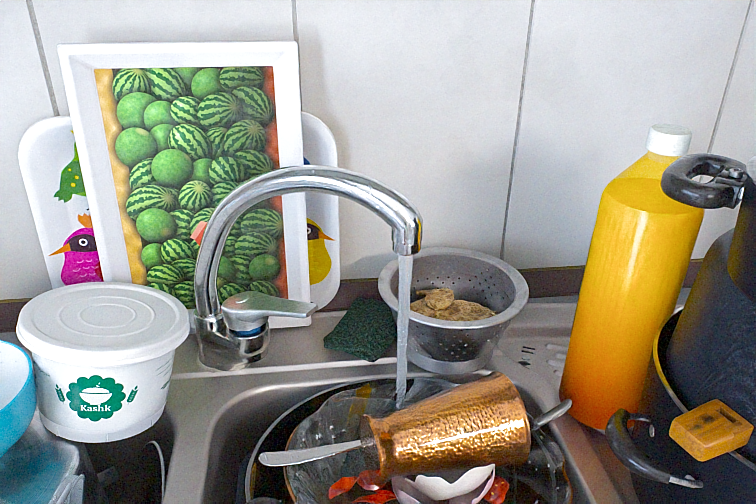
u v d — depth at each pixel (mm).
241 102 658
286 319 756
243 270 737
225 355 675
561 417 645
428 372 705
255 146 679
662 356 595
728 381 439
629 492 572
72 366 542
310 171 537
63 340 542
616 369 590
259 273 742
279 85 652
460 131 733
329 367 708
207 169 682
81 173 691
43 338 535
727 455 434
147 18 629
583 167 778
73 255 729
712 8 702
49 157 671
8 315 757
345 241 784
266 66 647
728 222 849
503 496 566
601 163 779
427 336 654
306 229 712
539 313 799
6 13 610
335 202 729
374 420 545
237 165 685
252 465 585
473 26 676
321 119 704
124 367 555
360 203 528
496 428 549
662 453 499
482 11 670
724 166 452
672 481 452
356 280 810
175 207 695
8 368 594
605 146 768
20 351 574
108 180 669
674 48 719
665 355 539
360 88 693
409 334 672
